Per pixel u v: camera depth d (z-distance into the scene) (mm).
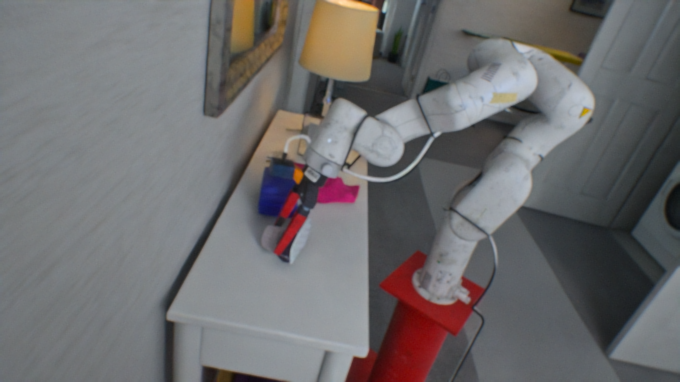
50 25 305
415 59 4904
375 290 2023
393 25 6604
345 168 777
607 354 1963
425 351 1130
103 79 390
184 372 773
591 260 2701
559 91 767
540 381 1752
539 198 3106
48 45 308
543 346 1932
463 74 4799
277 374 772
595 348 1998
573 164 2958
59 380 427
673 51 2552
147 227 577
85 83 363
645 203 3074
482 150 4032
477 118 758
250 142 1242
